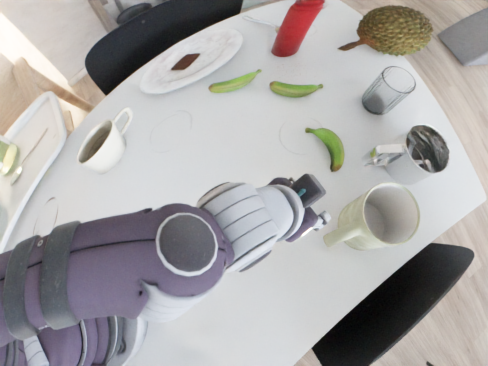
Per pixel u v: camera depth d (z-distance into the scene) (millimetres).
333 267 436
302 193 169
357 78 306
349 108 331
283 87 246
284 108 281
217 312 360
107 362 220
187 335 343
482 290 1662
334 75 285
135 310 67
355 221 331
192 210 73
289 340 440
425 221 494
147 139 176
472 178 510
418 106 384
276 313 413
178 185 253
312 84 265
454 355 1720
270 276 387
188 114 198
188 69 125
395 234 414
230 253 103
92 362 183
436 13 627
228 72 186
